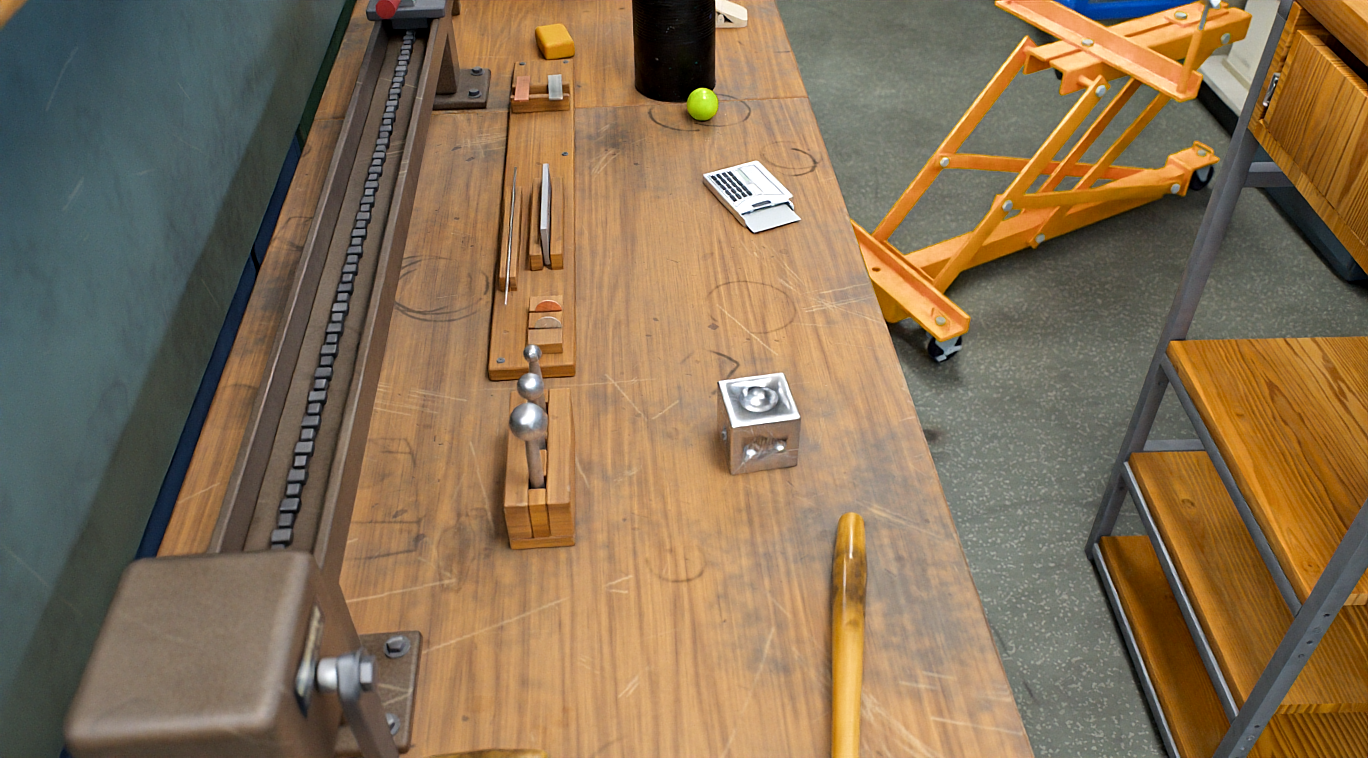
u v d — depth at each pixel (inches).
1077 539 72.80
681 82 52.19
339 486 26.82
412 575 31.64
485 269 42.80
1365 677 53.22
